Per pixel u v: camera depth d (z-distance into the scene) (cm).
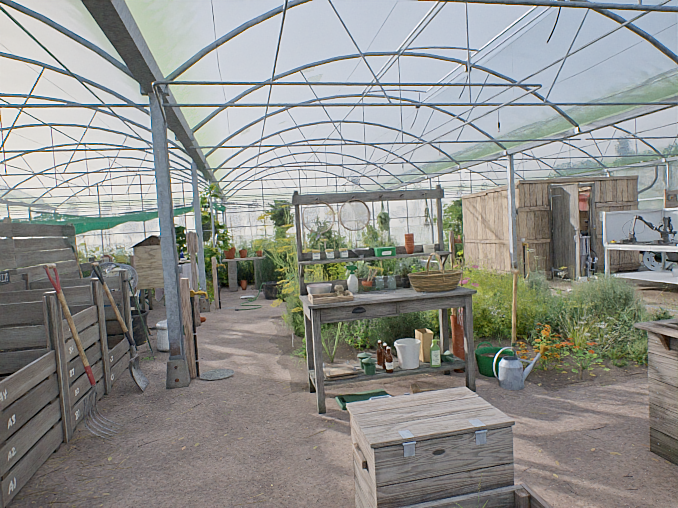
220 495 231.9
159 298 890.8
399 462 172.0
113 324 481.6
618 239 792.8
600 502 208.4
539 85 354.1
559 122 732.9
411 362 352.9
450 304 343.7
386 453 170.7
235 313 761.6
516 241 913.5
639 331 437.3
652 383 245.1
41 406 275.2
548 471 236.2
